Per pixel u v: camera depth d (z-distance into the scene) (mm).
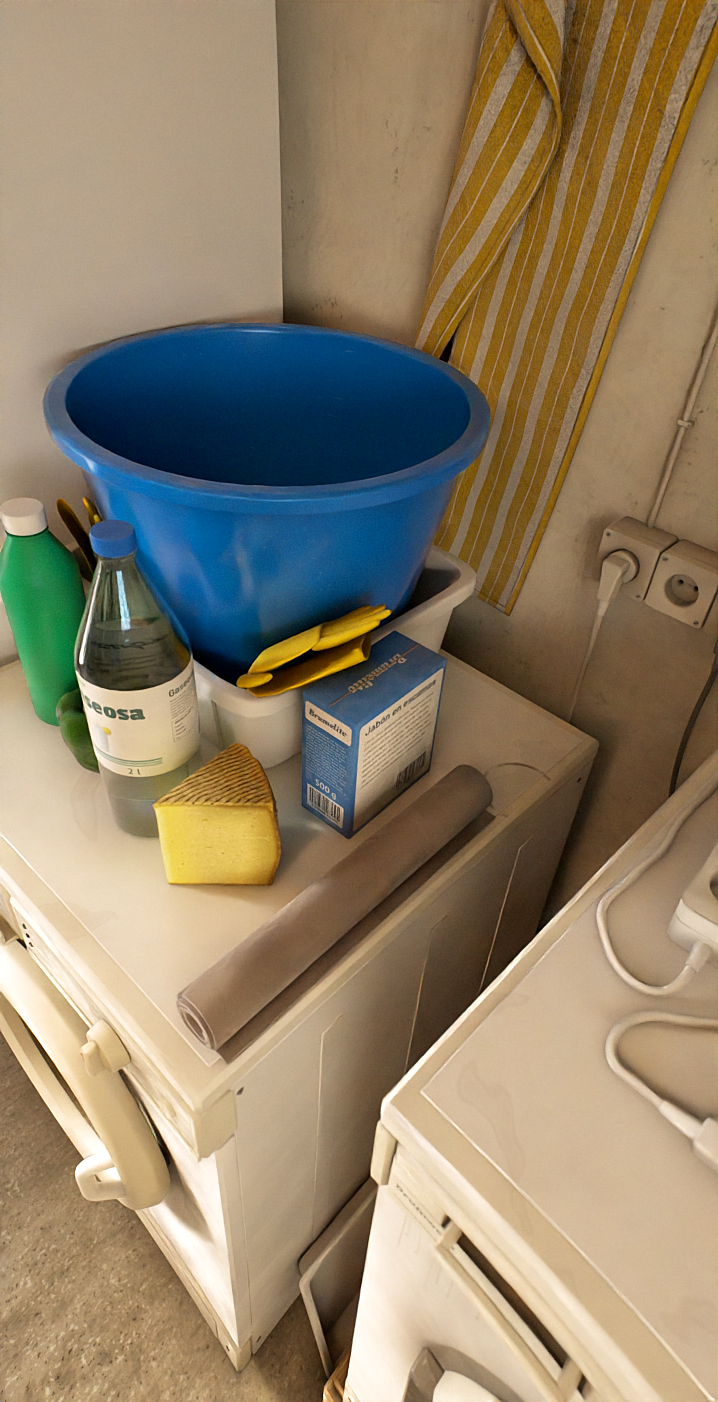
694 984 620
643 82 797
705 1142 519
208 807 726
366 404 1035
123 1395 1209
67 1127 1147
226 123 931
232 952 695
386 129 1005
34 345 892
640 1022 591
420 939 865
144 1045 691
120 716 719
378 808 870
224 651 879
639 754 1158
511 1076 560
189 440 1039
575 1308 474
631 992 611
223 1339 1189
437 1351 752
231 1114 720
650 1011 594
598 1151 529
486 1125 536
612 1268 485
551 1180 515
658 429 929
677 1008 604
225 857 773
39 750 926
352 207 1085
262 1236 975
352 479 1082
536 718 1011
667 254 846
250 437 1073
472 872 882
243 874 790
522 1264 495
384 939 781
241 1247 934
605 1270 484
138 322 964
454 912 906
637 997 609
